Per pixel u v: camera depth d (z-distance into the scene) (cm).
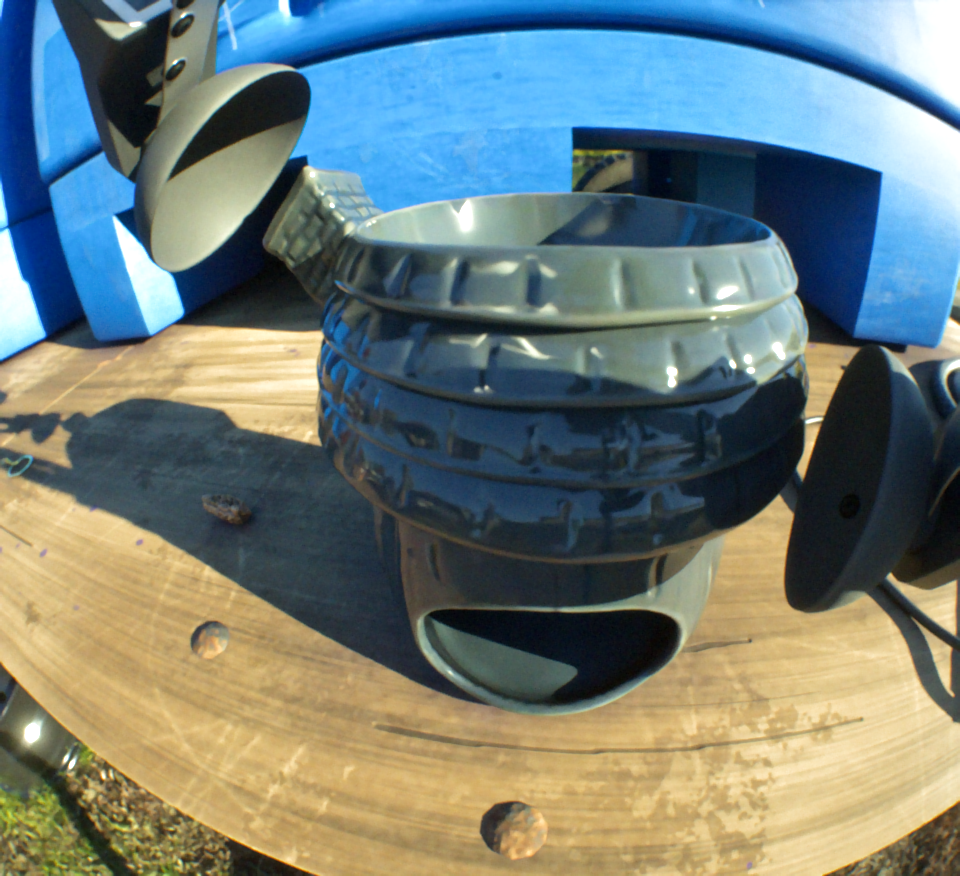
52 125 25.8
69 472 22.2
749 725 9.4
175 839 37.8
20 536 17.0
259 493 19.9
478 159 26.5
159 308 40.8
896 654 9.5
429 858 7.6
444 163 27.0
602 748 9.8
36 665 10.8
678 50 20.0
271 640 13.3
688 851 6.9
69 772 40.9
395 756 10.1
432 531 5.7
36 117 25.0
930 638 9.3
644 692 11.0
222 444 23.7
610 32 20.3
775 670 10.6
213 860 36.5
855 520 5.5
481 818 8.5
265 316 44.1
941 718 6.6
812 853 5.4
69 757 43.1
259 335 39.1
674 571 7.2
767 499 5.3
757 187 41.8
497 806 8.8
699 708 10.3
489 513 5.2
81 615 13.3
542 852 7.6
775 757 8.4
